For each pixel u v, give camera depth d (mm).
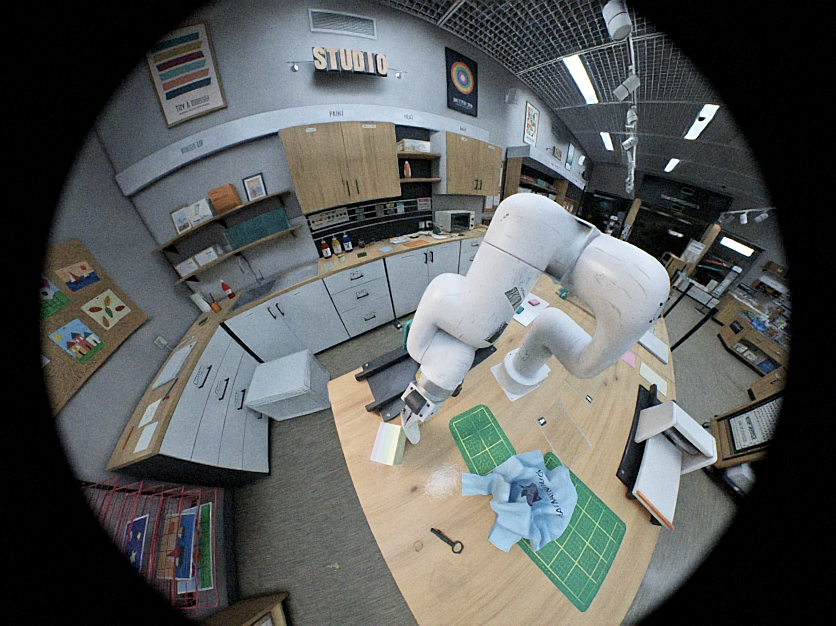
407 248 1498
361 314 1644
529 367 346
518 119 1498
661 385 276
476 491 246
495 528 175
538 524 160
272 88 474
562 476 198
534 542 130
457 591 100
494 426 353
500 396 416
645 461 144
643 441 189
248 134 591
